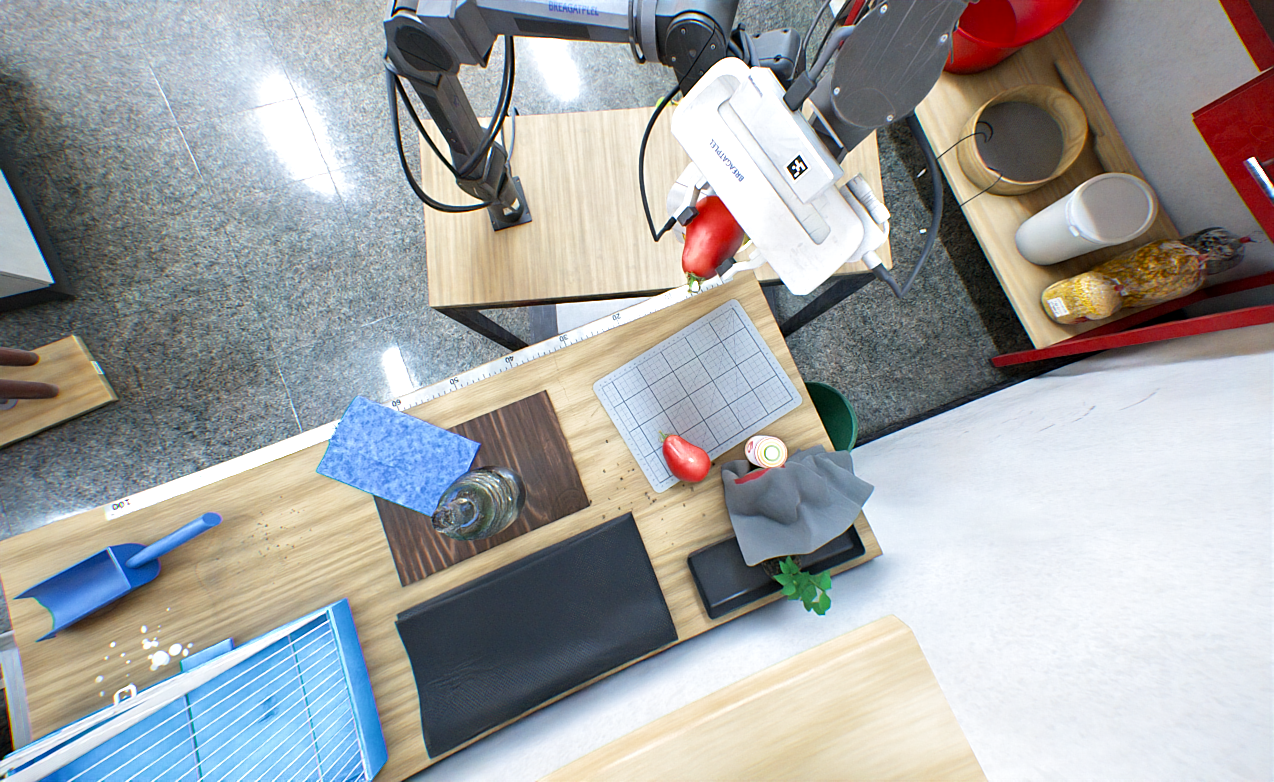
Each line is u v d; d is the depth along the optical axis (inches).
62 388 62.73
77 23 68.93
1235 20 35.79
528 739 25.36
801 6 70.65
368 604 26.79
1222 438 29.17
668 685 24.46
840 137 12.67
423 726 25.45
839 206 13.37
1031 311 57.39
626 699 24.86
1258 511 21.94
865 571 27.76
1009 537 25.78
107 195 66.38
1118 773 13.48
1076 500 27.26
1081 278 52.97
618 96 68.94
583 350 28.58
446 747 25.54
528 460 27.65
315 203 66.63
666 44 14.59
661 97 68.97
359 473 27.38
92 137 67.24
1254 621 16.75
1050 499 28.34
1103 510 25.41
